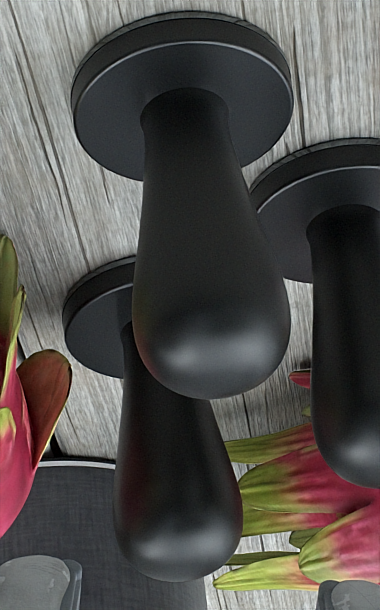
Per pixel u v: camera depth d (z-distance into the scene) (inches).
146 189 16.29
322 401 17.31
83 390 22.09
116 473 19.04
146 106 16.85
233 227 15.53
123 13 16.31
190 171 16.01
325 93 17.62
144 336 15.30
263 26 16.68
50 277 19.87
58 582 9.91
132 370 19.71
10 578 9.93
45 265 19.66
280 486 21.31
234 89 16.81
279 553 23.40
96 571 22.53
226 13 16.47
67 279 19.94
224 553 18.60
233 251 15.29
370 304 17.70
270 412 23.09
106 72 16.40
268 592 28.12
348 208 18.60
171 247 15.40
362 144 18.23
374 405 16.90
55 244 19.34
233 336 14.98
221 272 15.11
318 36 16.88
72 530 22.79
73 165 18.17
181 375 15.24
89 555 22.64
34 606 9.69
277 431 23.56
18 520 22.85
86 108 16.81
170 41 16.16
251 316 15.03
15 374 18.90
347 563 20.73
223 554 18.60
